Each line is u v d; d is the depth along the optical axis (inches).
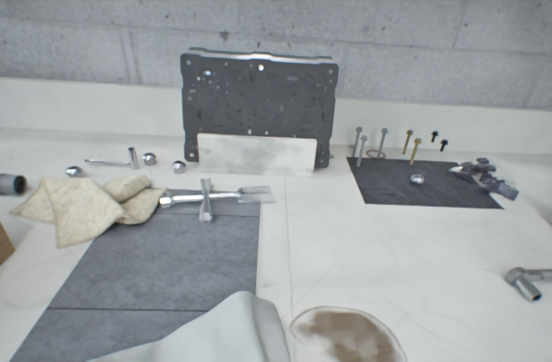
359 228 18.28
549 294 15.09
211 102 22.26
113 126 26.31
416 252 16.91
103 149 24.13
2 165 21.28
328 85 21.17
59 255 15.03
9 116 25.60
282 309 13.39
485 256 17.02
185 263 14.99
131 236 16.26
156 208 18.34
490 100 27.05
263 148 21.39
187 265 14.90
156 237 16.33
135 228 16.79
